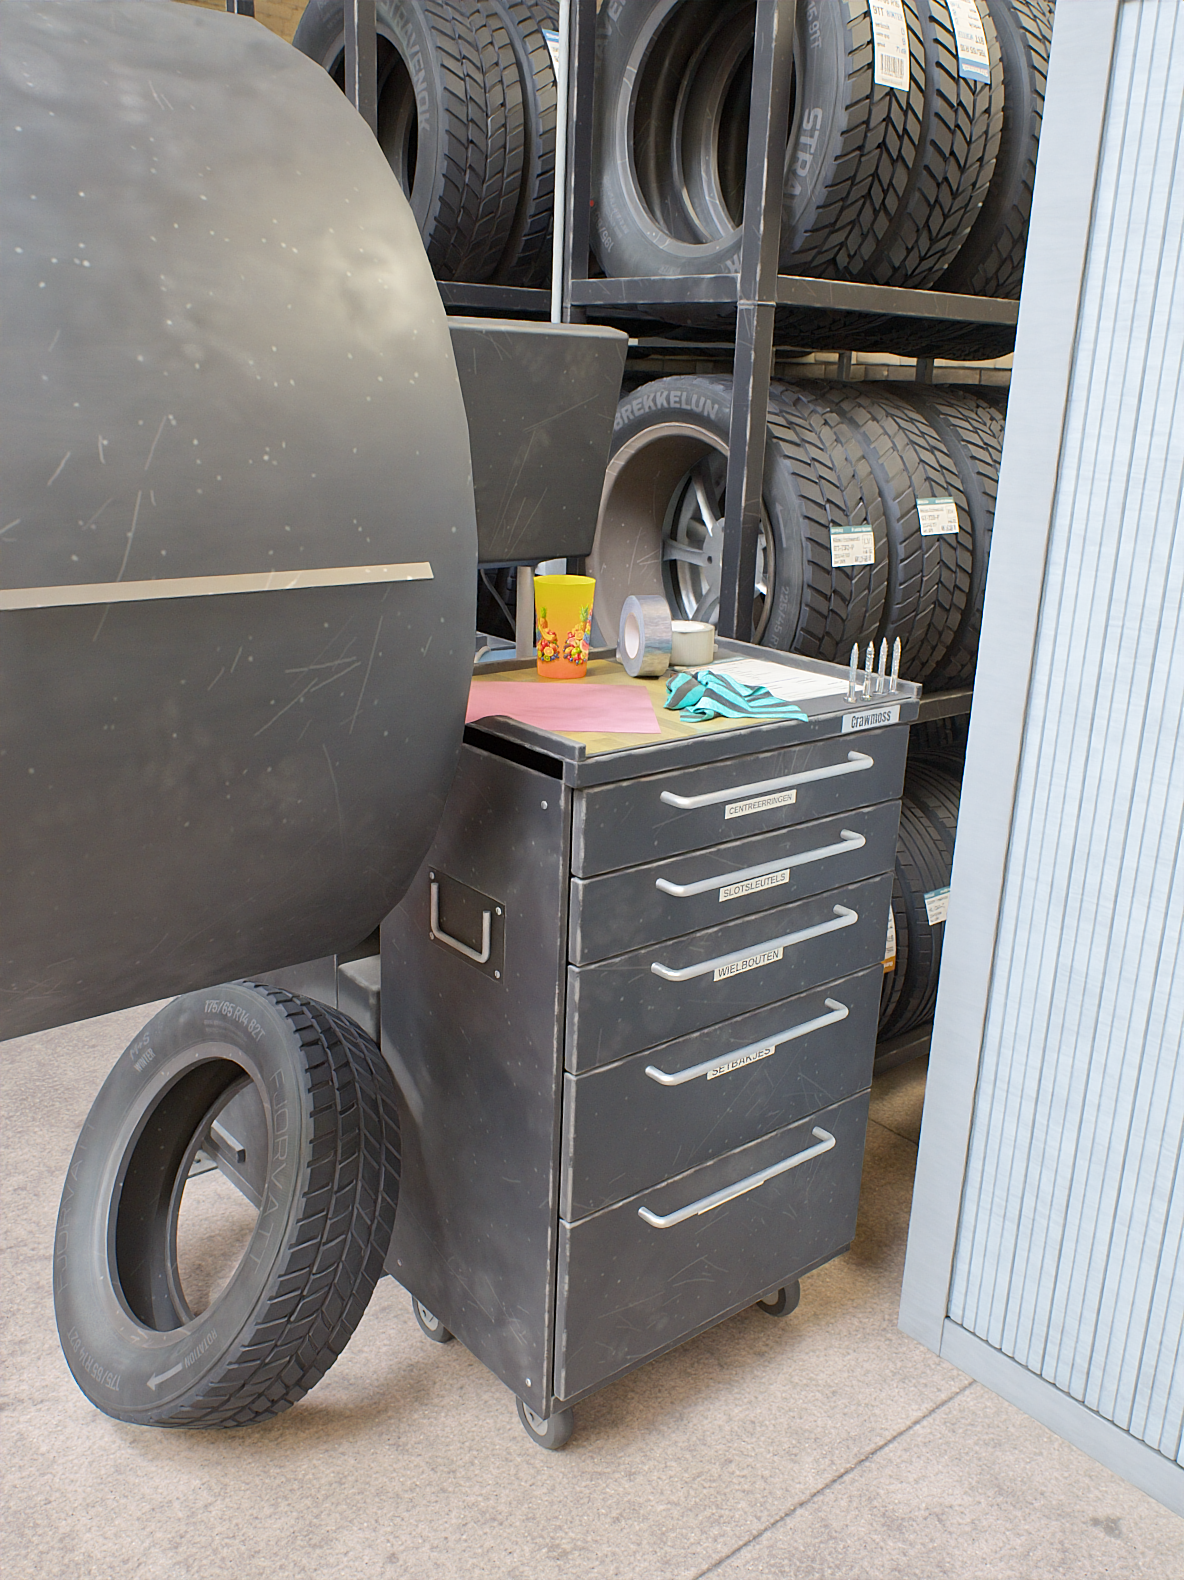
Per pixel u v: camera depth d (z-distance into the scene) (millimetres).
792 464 2122
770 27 1905
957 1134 1936
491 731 1547
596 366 1943
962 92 2063
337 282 1261
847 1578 1647
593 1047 1563
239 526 1189
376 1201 1717
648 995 1601
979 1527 1729
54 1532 1667
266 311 1209
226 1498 1727
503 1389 1930
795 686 1806
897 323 2450
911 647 2370
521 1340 1708
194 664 1191
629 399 2353
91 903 1253
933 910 2645
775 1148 1839
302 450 1221
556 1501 1742
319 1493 1740
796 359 5788
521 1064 1608
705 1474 1795
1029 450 1679
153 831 1242
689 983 1642
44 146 1130
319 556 1240
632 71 2264
